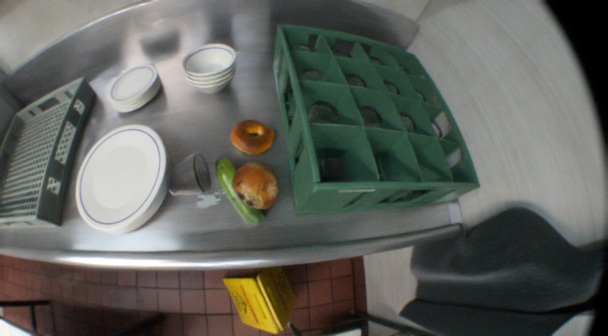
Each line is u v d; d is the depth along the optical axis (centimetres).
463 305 36.9
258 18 50.0
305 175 37.0
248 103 55.4
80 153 49.7
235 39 57.6
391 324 78.4
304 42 50.3
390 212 48.6
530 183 20.7
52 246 41.6
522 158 22.3
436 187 33.5
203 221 46.1
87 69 52.5
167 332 112.6
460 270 37.8
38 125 50.7
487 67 25.3
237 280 87.0
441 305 44.1
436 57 43.4
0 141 40.3
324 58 44.4
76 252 37.5
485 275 29.6
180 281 122.2
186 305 118.4
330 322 118.9
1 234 39.8
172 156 50.0
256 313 77.0
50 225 40.7
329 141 41.9
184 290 120.9
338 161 51.6
